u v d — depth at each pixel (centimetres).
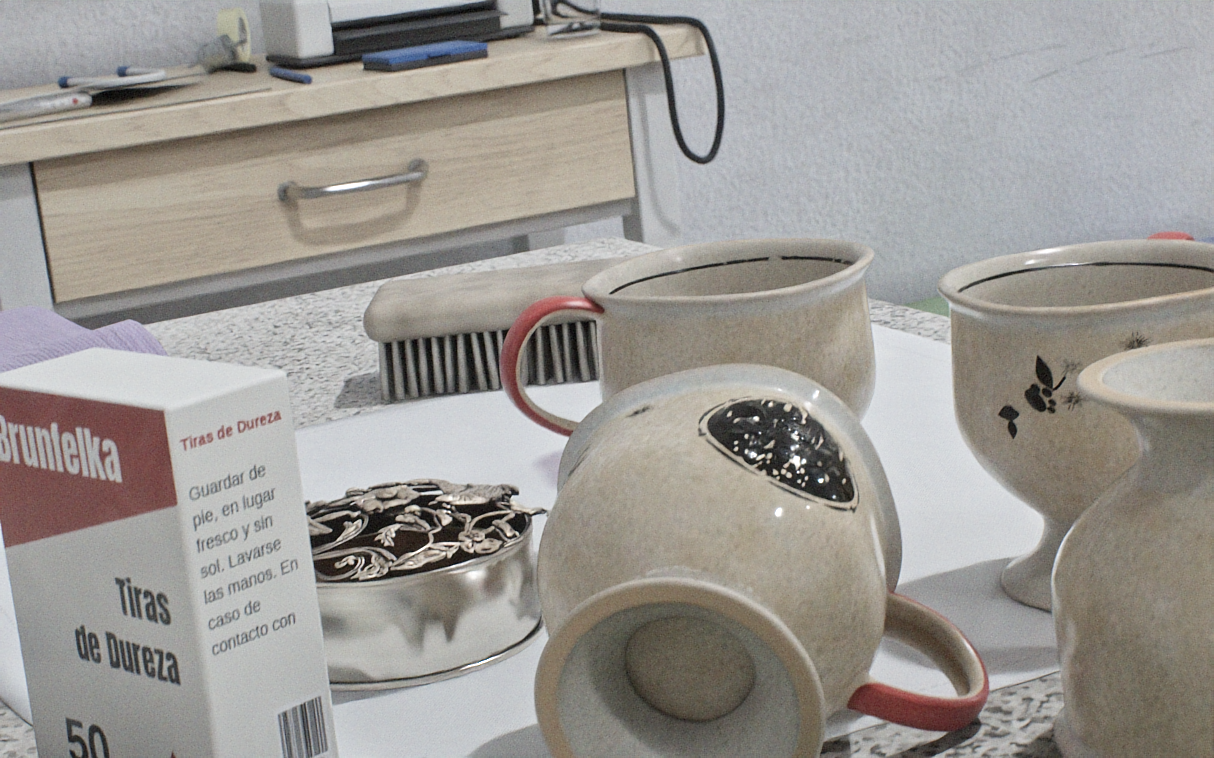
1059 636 54.3
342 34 235.0
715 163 284.8
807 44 288.0
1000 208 303.9
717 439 54.5
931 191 298.9
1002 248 305.0
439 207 230.0
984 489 76.1
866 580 54.7
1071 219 309.0
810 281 73.9
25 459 58.0
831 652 54.2
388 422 92.8
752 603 50.7
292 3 233.5
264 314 116.9
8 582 77.5
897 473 78.9
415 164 227.6
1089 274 68.4
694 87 282.1
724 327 67.6
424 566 71.8
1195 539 51.2
